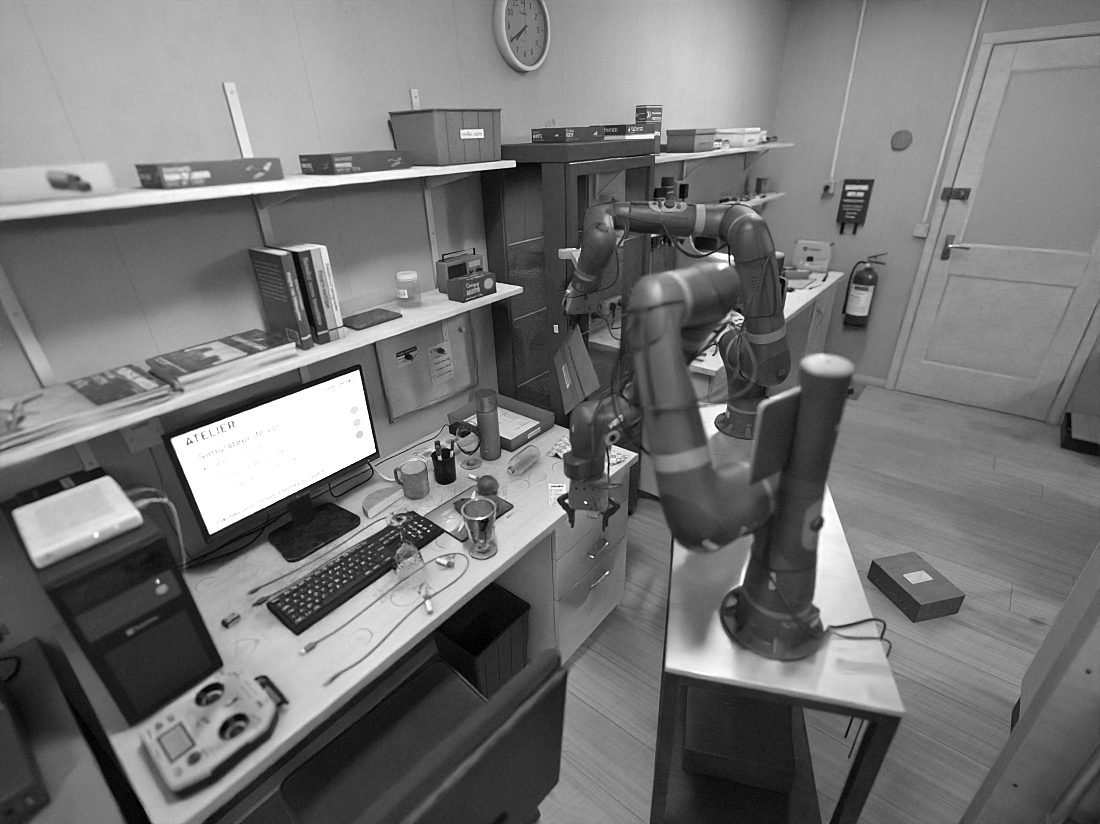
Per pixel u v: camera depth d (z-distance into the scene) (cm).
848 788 115.6
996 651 199.3
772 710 155.9
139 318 125.4
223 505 132.9
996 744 169.9
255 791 153.8
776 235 403.4
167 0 114.0
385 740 130.2
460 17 168.0
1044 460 307.5
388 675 199.0
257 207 137.1
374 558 142.2
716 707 157.2
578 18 206.7
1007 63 296.0
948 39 306.8
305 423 143.8
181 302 131.0
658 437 95.9
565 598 179.0
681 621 120.3
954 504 275.4
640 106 232.0
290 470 144.2
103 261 117.6
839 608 122.0
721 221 152.1
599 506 137.5
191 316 133.5
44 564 91.0
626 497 194.3
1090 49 275.9
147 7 111.9
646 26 239.7
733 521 97.8
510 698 92.1
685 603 124.8
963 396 367.4
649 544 256.8
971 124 314.2
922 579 217.9
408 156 144.9
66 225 111.5
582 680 194.5
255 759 98.6
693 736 150.0
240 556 147.1
